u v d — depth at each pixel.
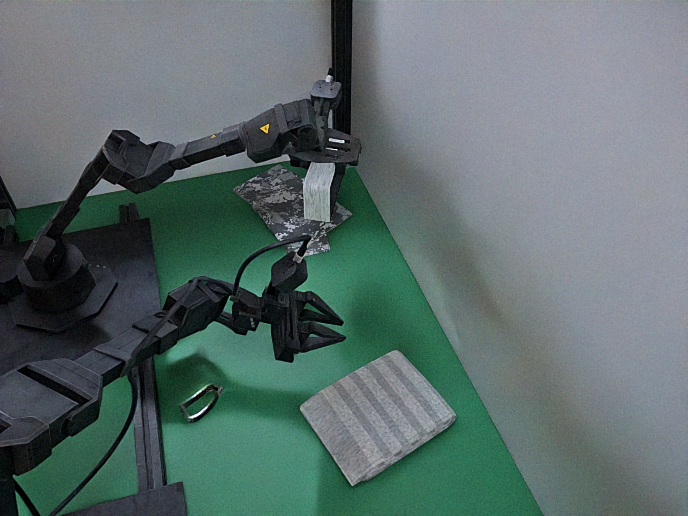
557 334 0.811
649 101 0.566
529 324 0.880
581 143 0.676
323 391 1.085
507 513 0.967
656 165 0.575
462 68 0.913
